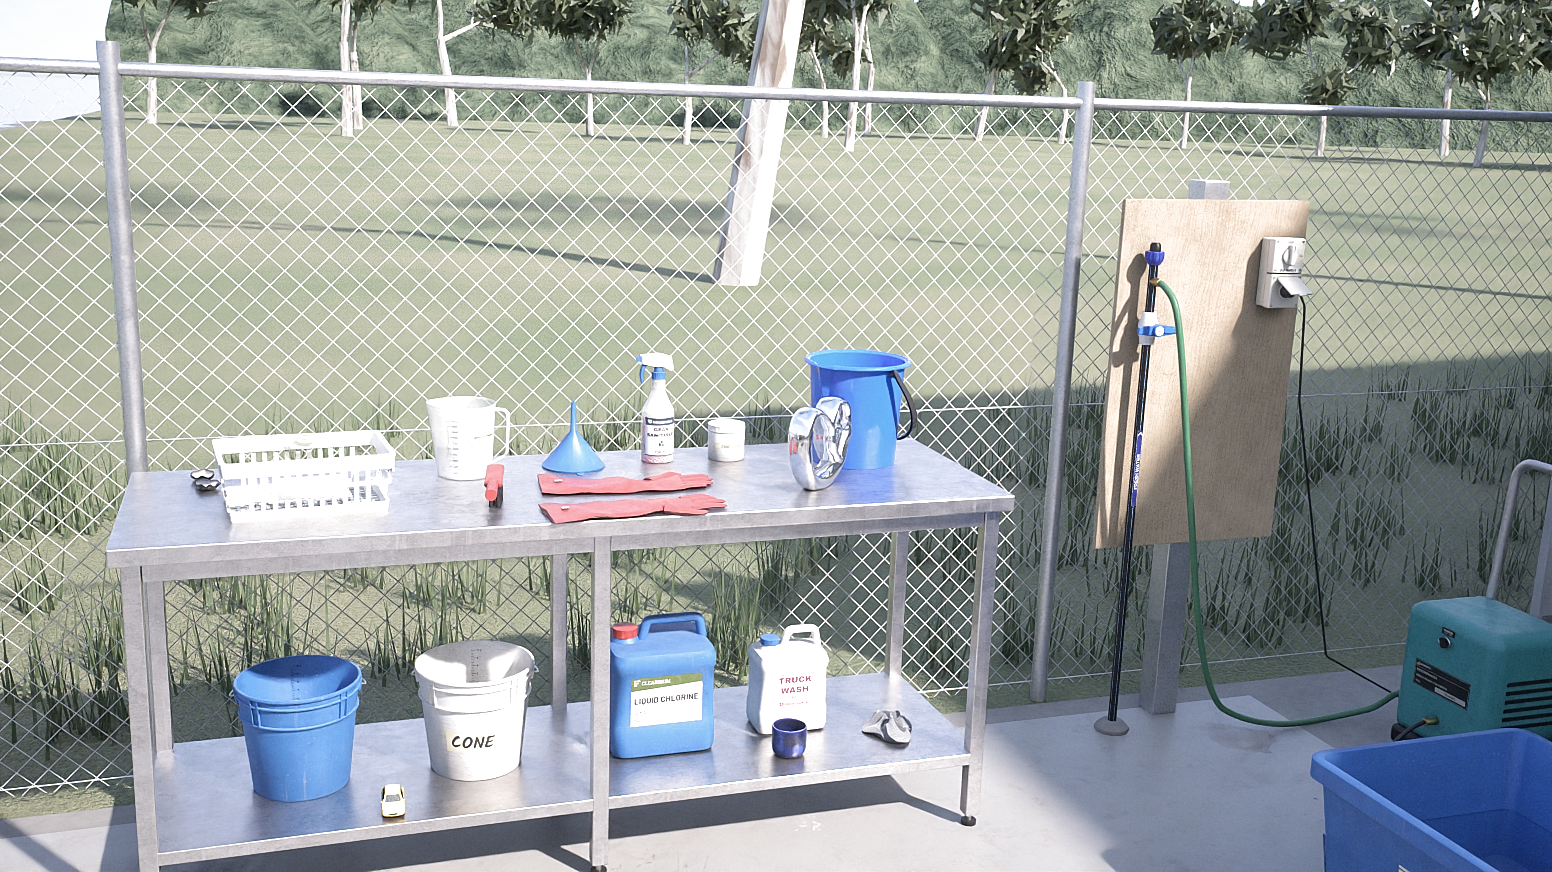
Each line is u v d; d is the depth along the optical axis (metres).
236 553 2.983
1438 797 3.368
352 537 3.050
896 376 3.659
